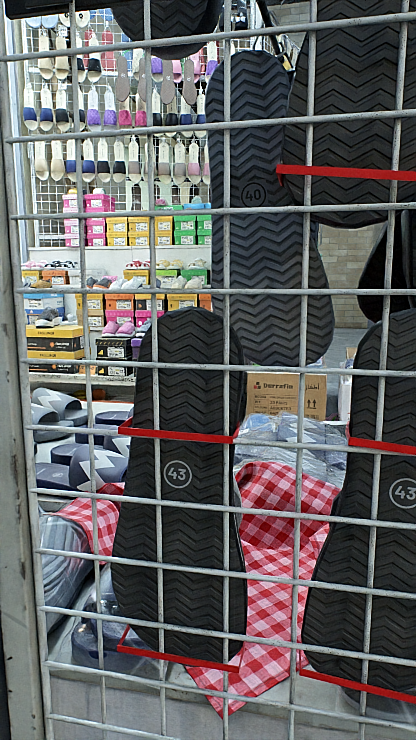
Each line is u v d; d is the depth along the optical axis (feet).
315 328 1.437
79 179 1.109
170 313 1.180
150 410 1.224
